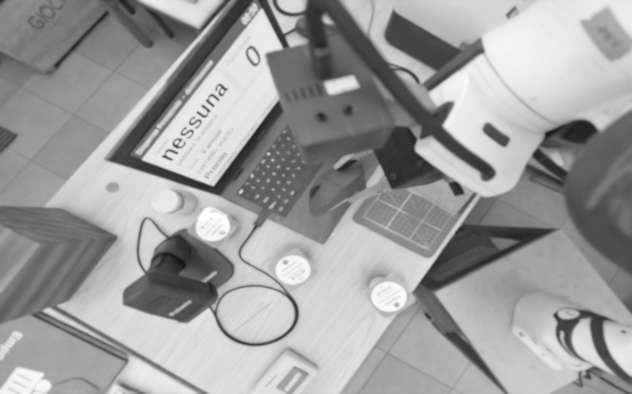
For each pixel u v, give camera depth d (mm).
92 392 472
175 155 378
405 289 445
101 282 509
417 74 561
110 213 525
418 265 514
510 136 165
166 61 1377
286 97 127
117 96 1354
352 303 505
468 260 953
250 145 506
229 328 500
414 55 552
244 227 522
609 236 95
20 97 1353
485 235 1007
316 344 496
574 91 142
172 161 379
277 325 500
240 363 492
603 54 124
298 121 123
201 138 400
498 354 677
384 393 1188
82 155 1317
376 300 443
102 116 1341
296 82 129
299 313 503
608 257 107
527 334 673
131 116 549
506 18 422
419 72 561
